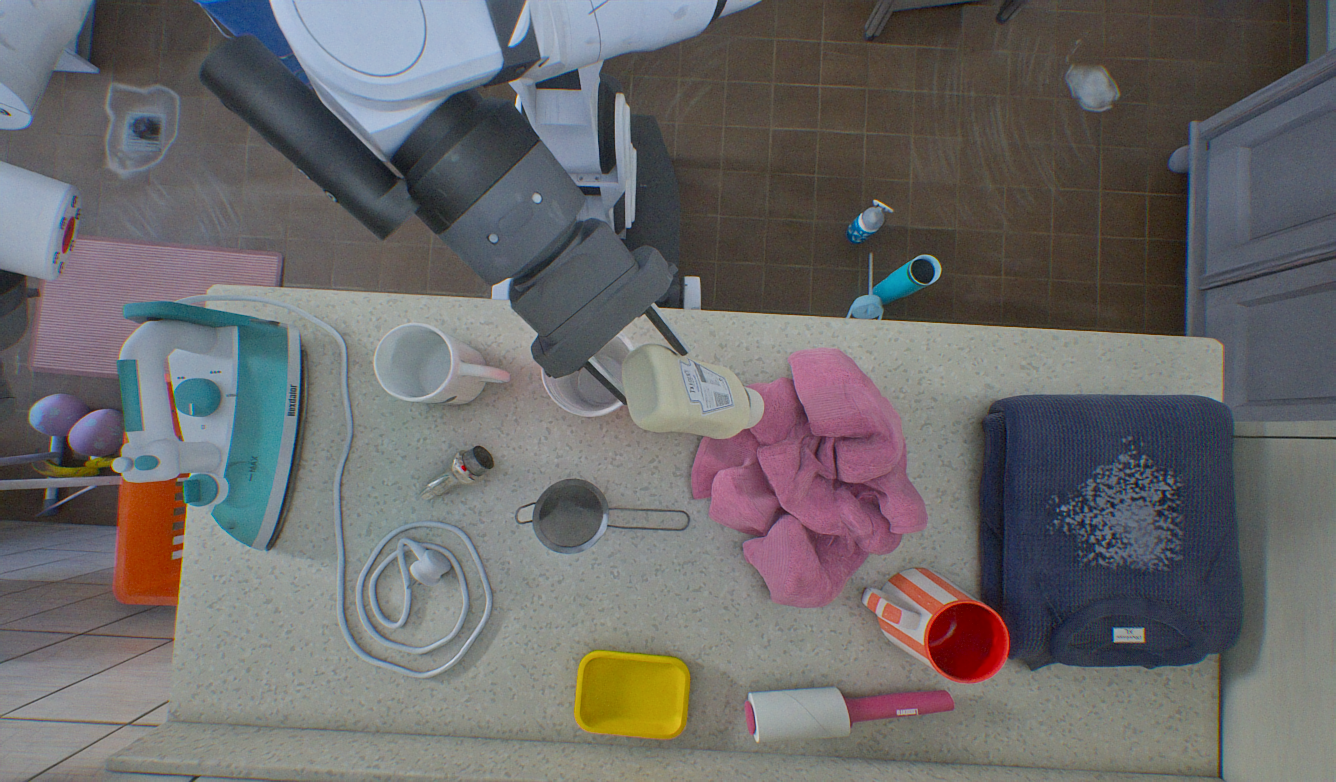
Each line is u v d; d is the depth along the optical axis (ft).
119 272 4.704
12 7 0.920
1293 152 3.870
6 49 0.906
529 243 0.854
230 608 1.758
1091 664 1.624
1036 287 4.739
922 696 1.675
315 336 1.797
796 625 1.761
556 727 1.745
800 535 1.606
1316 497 1.546
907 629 1.582
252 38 0.685
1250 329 4.076
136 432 1.324
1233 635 1.623
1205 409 1.636
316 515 1.772
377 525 1.771
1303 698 1.549
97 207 4.744
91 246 4.713
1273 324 3.927
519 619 1.759
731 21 4.833
